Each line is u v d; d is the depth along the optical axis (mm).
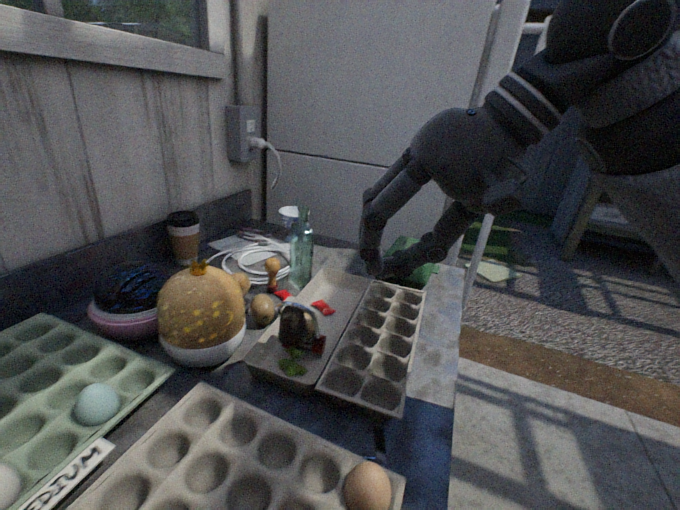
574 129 4147
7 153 448
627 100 241
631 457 1369
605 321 2299
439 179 295
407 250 381
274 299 629
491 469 1273
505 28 675
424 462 366
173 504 293
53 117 488
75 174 534
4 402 369
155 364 422
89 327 516
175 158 713
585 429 1474
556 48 245
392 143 844
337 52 815
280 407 414
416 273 660
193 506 285
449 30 712
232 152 856
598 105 257
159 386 427
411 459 367
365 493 283
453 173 287
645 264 3313
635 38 214
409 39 747
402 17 736
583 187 3212
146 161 648
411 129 814
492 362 1826
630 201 284
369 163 886
